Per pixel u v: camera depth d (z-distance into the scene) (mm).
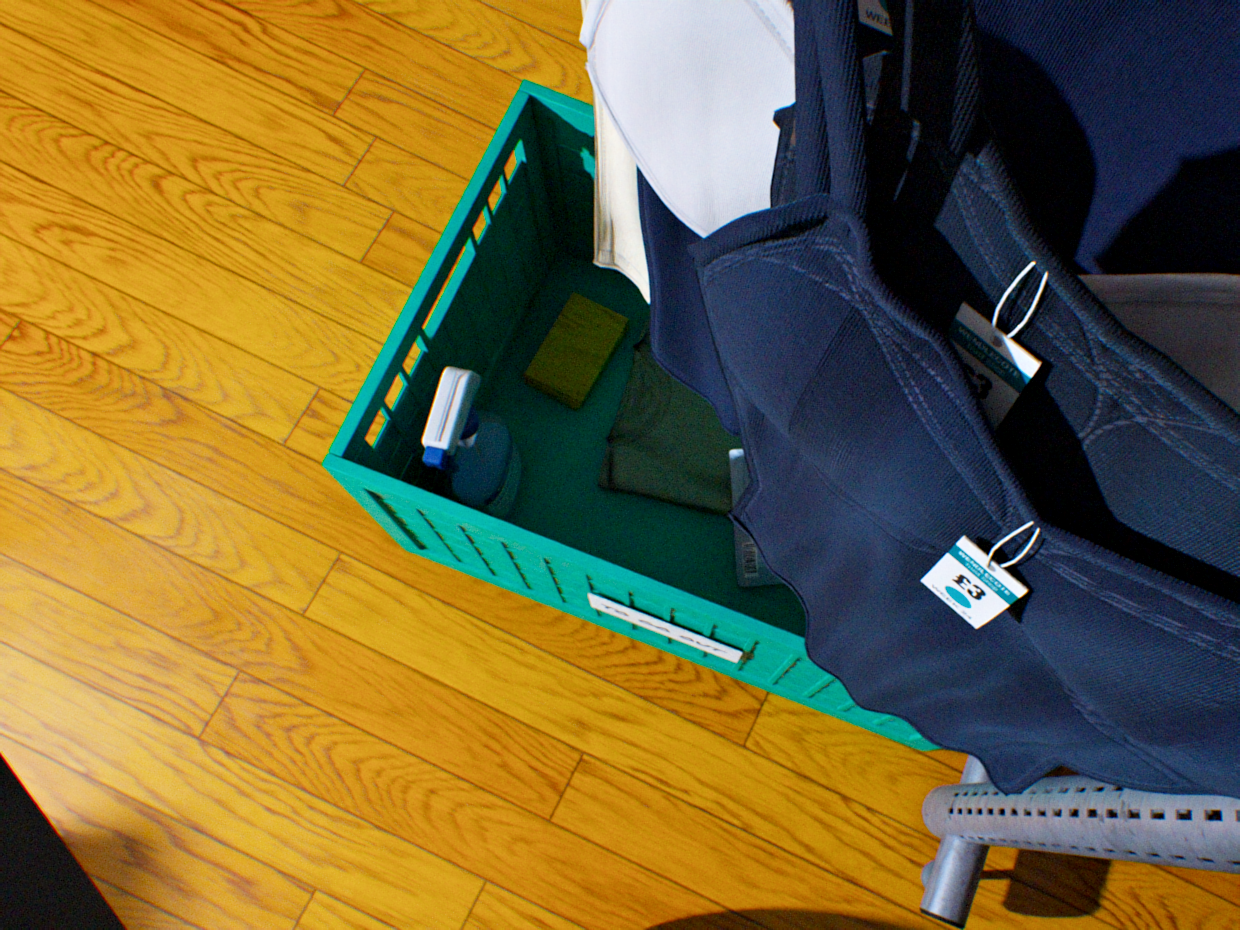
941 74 236
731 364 396
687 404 1165
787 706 1114
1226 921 1102
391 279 1195
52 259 1161
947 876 1003
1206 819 529
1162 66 336
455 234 901
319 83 1250
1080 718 419
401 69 1266
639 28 367
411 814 1049
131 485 1106
